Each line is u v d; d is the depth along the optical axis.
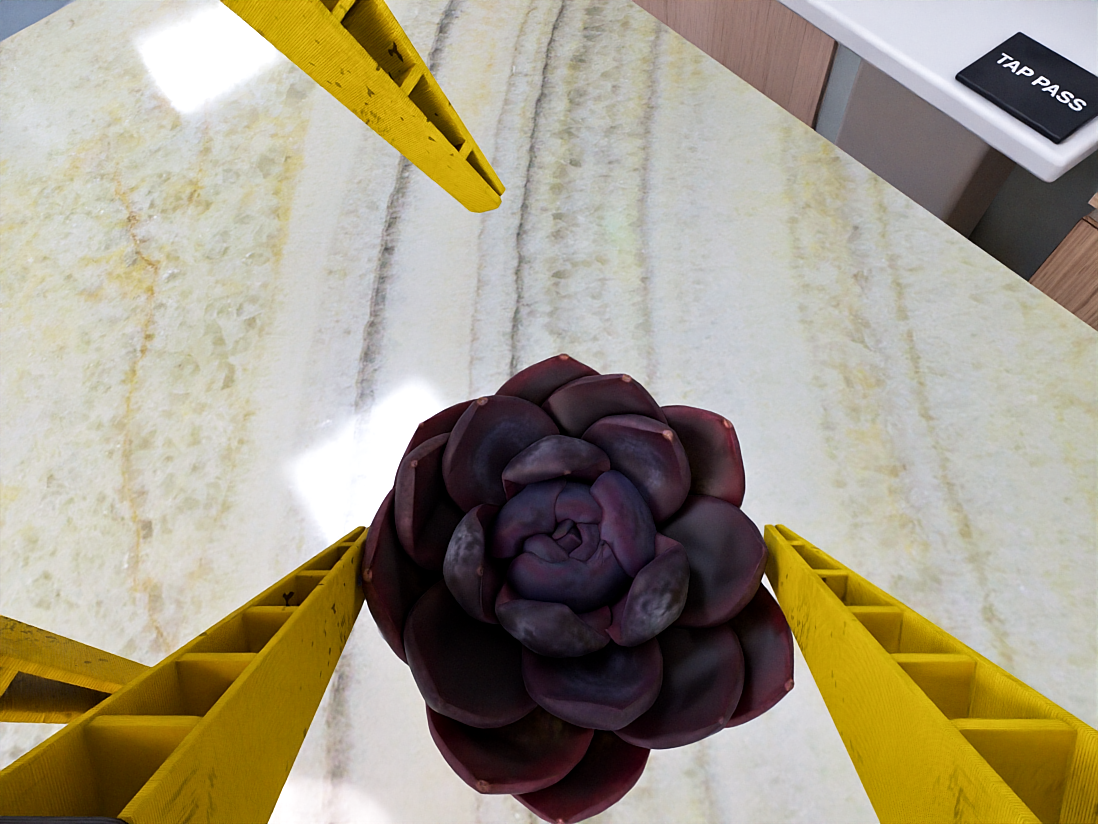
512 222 0.574
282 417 0.524
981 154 0.739
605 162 0.588
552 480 0.152
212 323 0.570
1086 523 0.421
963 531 0.428
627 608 0.140
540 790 0.136
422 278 0.561
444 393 0.515
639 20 0.655
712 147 0.580
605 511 0.149
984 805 0.075
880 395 0.471
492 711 0.137
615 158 0.588
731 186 0.560
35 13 2.370
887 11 0.594
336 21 0.116
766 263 0.526
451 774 0.408
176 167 0.652
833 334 0.494
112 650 0.465
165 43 0.733
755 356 0.495
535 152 0.603
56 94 0.720
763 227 0.540
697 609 0.149
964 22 0.577
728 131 0.585
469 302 0.546
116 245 0.620
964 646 0.103
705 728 0.134
